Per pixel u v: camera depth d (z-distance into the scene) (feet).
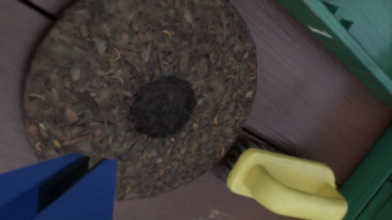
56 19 0.851
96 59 0.892
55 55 0.856
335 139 1.569
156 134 1.070
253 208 1.522
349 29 1.092
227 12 1.009
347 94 1.478
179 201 1.318
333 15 1.024
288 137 1.429
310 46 1.278
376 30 1.349
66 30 0.845
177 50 0.971
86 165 0.386
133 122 1.008
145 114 1.063
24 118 0.901
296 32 1.224
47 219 0.228
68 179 0.337
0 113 0.914
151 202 1.262
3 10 0.819
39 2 0.846
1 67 0.869
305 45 1.266
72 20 0.843
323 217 1.264
